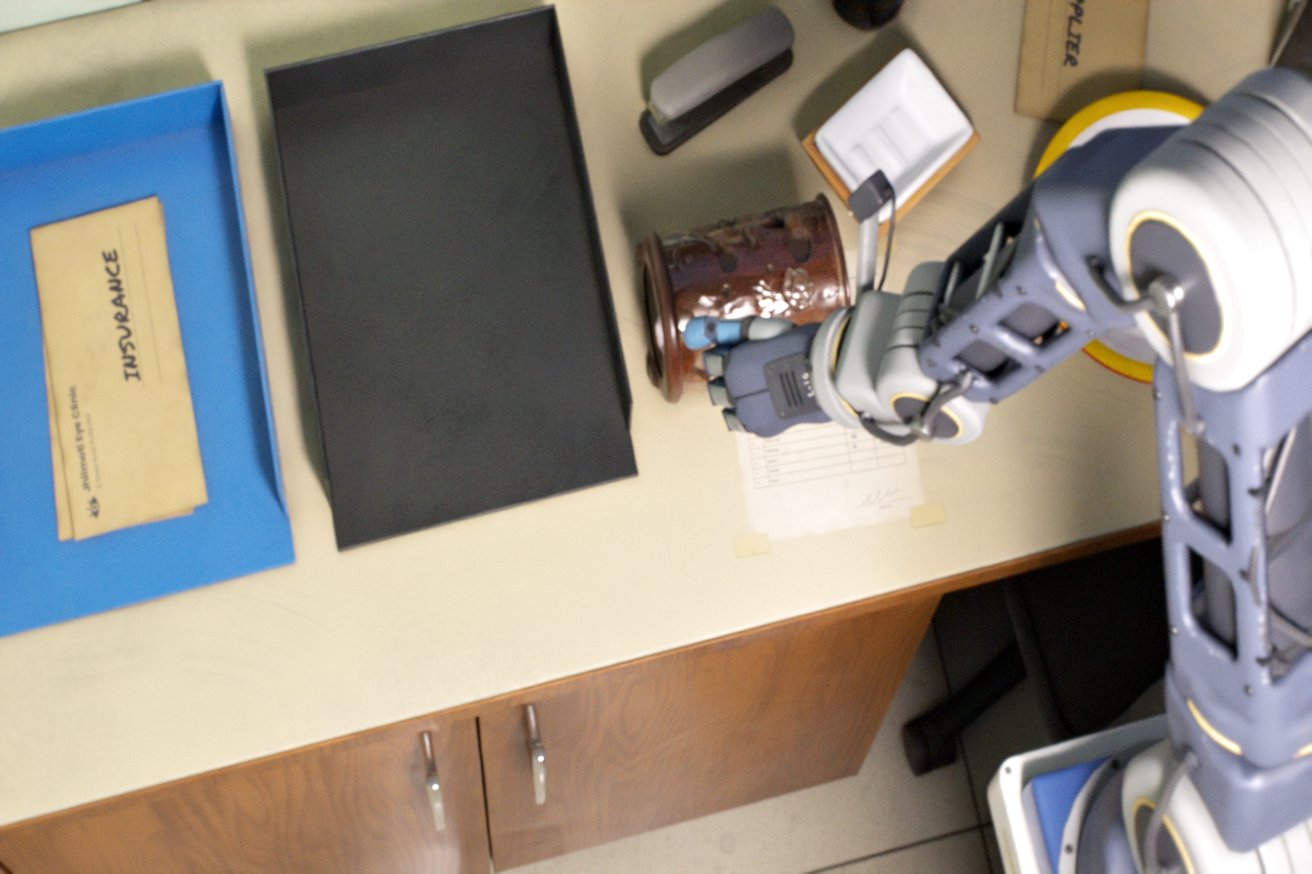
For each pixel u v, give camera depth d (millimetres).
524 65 1868
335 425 1765
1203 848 1193
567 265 1813
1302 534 1091
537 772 1841
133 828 1845
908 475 1772
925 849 2452
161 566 1725
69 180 1822
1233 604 1117
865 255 1381
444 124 1848
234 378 1774
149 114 1803
